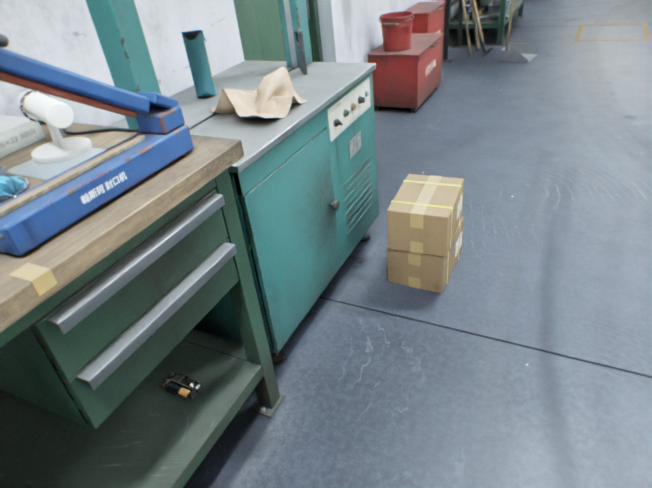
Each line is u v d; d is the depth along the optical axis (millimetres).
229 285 1197
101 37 1178
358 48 3368
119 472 1171
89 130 1222
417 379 1560
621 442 1325
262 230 1364
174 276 1016
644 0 5860
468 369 1574
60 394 875
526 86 3779
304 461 1365
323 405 1513
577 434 1355
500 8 4698
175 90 1925
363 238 2233
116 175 885
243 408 1533
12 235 736
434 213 1729
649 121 3016
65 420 1314
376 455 1359
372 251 2166
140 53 1207
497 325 1722
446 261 1853
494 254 2062
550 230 2167
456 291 1891
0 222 738
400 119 3468
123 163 895
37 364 844
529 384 1505
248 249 1359
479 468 1301
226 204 1132
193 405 1311
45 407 951
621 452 1302
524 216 2280
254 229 1327
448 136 3136
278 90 1526
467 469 1301
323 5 2951
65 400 881
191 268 1060
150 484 1137
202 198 1058
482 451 1339
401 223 1787
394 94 3515
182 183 949
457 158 2858
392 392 1528
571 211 2276
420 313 1809
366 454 1364
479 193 2497
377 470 1322
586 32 4928
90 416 883
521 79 3929
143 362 978
